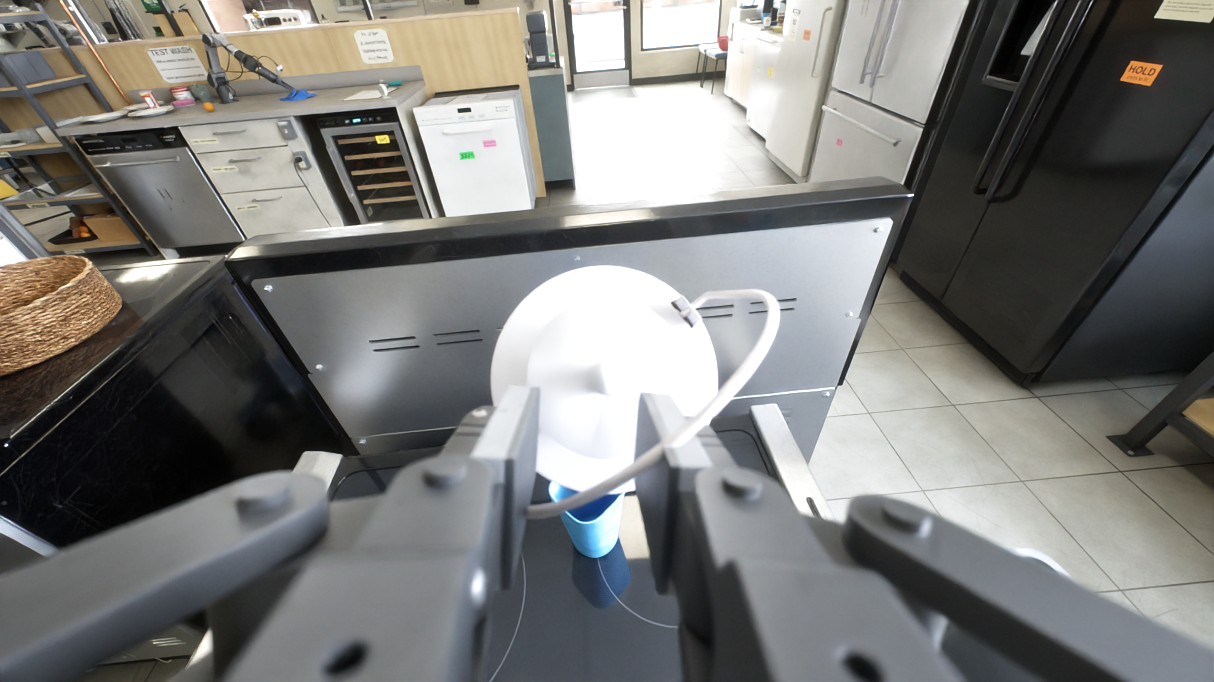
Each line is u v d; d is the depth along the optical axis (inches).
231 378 42.11
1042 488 56.32
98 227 124.55
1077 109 55.52
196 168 108.32
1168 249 53.40
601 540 17.16
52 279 37.61
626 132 195.03
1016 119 63.41
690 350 5.82
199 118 100.92
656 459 2.85
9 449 26.09
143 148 104.70
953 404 67.56
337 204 125.13
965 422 64.87
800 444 29.52
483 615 2.28
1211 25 43.21
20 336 30.44
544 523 19.80
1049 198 59.89
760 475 2.46
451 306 20.64
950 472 58.88
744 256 20.16
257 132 104.41
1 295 36.32
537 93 127.39
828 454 62.25
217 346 40.91
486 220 19.57
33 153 109.43
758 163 153.99
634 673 15.34
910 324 82.61
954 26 71.42
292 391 50.14
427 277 19.60
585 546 17.45
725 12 254.57
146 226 116.39
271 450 46.22
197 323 39.09
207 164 108.07
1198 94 44.57
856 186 19.70
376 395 23.87
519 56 119.07
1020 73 66.15
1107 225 53.46
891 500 2.18
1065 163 57.49
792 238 19.77
